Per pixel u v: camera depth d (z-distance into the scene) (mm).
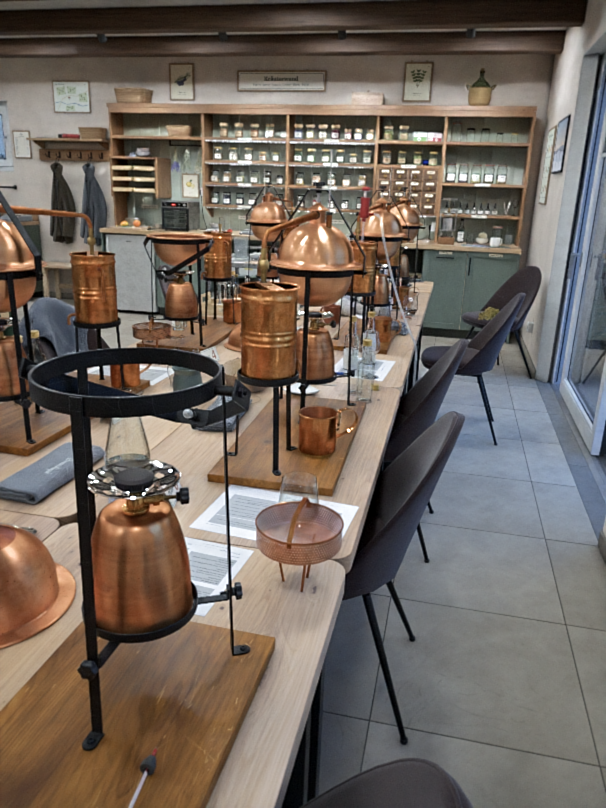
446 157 6570
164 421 1874
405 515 1568
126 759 754
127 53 6351
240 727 827
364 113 6338
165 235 2685
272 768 773
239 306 3110
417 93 6452
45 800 701
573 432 4081
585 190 4647
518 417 4324
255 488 1481
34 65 7230
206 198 7012
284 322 1436
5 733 784
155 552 792
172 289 2636
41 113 7377
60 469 1471
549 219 5331
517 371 5435
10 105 7429
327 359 1870
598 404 3645
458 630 2210
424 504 1622
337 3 4896
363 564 1604
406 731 1792
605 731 1814
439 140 6421
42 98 7322
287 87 6703
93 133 7104
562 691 1955
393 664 2042
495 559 2645
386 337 2829
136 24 5262
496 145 6203
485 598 2389
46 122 7396
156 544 792
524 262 6718
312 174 6908
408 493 1828
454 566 2586
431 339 6490
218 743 780
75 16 5349
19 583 985
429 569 2560
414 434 2497
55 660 905
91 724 783
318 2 4922
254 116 6861
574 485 3341
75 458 683
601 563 2641
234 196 7162
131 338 6121
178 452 1663
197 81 6896
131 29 5288
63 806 695
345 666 2027
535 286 5056
